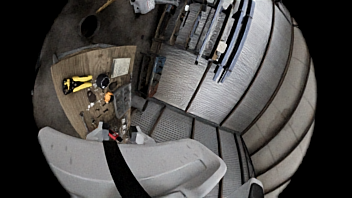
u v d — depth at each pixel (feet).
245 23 3.541
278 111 5.399
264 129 6.954
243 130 10.275
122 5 2.282
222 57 5.591
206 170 0.205
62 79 0.512
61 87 0.522
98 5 1.156
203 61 7.662
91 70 1.119
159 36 6.045
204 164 0.238
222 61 5.418
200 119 10.563
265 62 5.505
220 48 5.193
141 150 0.221
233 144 8.902
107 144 0.173
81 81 0.920
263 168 4.208
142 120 8.157
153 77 7.549
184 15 4.835
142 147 0.234
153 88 9.336
